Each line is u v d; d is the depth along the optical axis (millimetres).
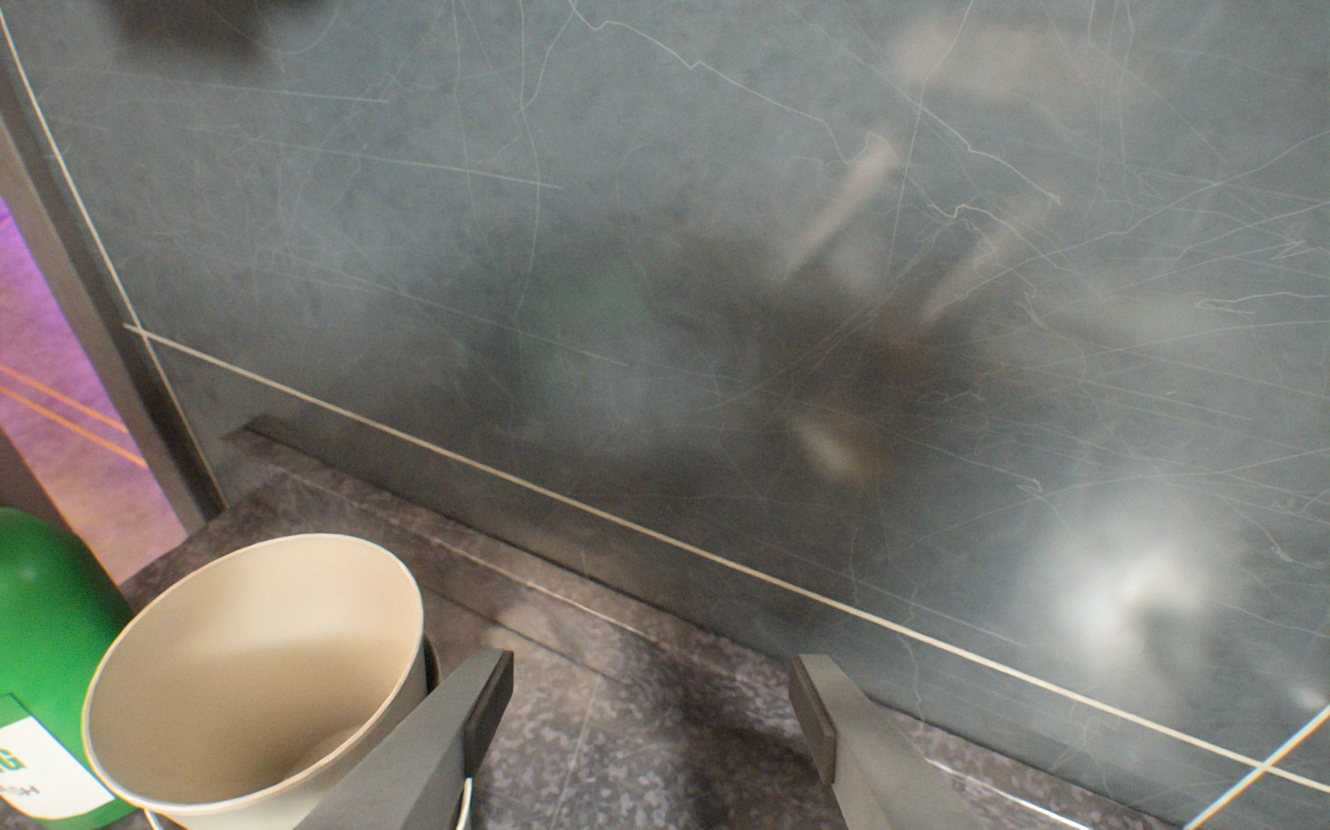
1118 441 179
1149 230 150
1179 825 243
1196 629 198
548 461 295
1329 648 182
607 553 312
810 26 159
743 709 299
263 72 247
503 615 355
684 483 264
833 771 115
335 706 216
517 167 219
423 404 315
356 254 279
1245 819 228
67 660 230
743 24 166
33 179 355
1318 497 163
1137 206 149
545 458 295
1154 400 169
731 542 270
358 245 275
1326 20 119
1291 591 179
